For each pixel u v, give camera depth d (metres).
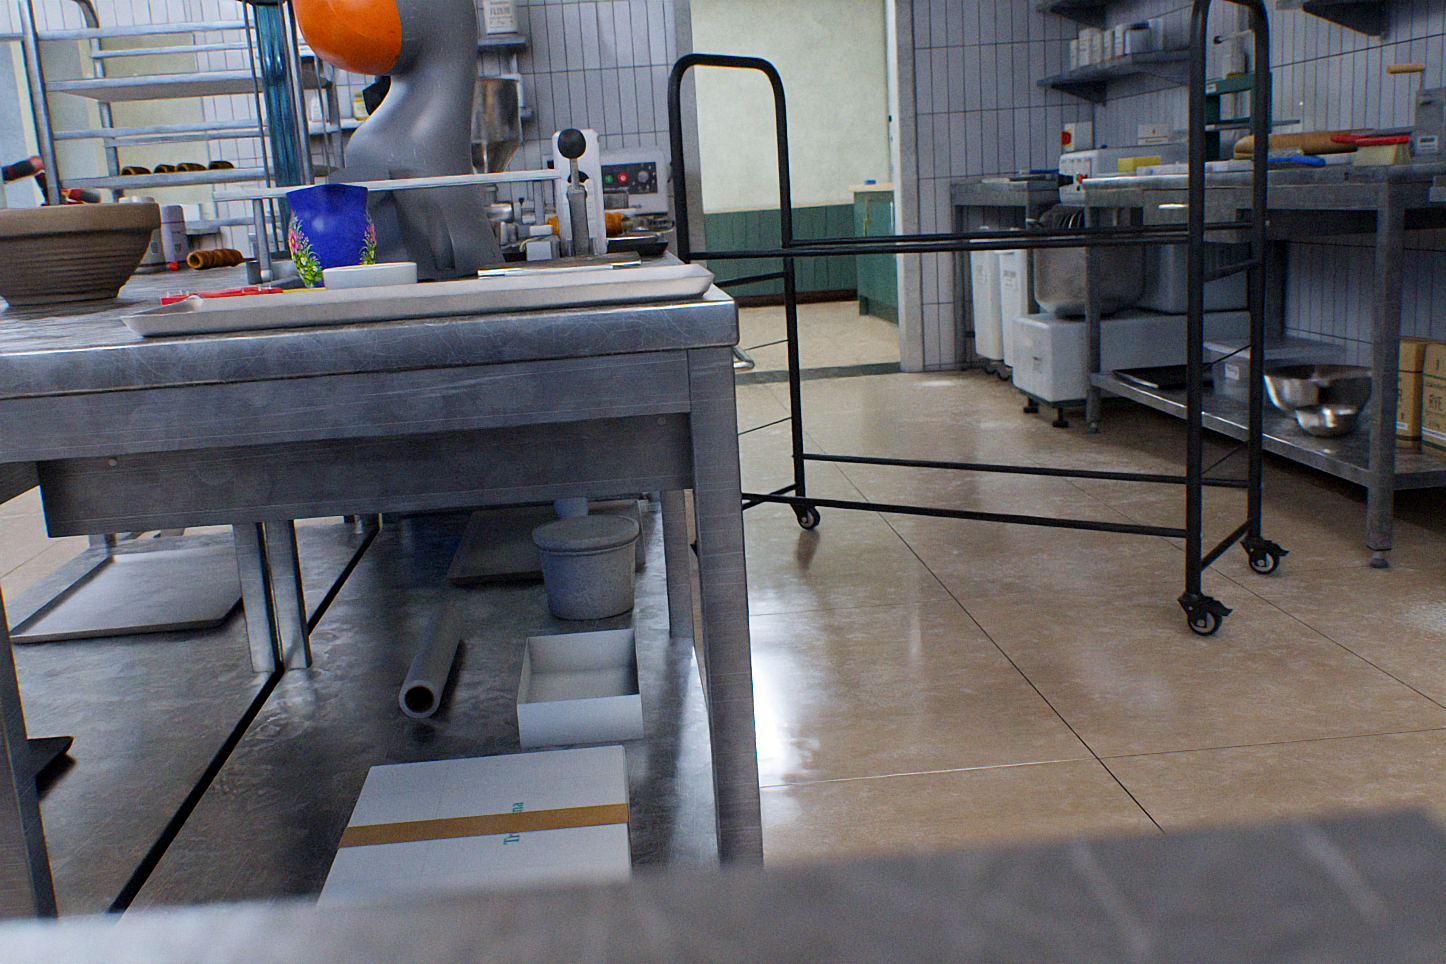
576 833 1.518
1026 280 5.737
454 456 1.285
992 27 6.501
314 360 1.142
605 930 0.170
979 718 2.420
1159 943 0.159
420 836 1.534
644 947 0.165
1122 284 5.008
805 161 11.239
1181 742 2.263
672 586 2.319
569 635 2.189
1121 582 3.153
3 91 9.148
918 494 4.170
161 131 3.301
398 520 3.365
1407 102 4.059
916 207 6.637
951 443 4.932
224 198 1.716
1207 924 0.162
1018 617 2.954
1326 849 0.178
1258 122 2.948
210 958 0.169
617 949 0.165
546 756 1.735
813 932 0.166
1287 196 3.389
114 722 2.117
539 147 6.496
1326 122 4.518
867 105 11.177
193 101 10.883
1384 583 3.016
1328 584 3.036
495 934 0.171
